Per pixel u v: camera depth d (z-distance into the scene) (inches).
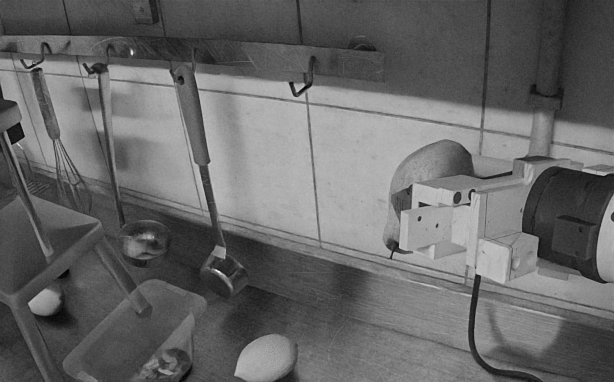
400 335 27.28
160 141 30.21
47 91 28.82
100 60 29.15
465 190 10.96
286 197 27.71
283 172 26.90
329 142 24.56
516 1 17.34
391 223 15.30
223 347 27.54
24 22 30.89
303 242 28.88
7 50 30.44
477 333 24.83
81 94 31.64
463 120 20.80
